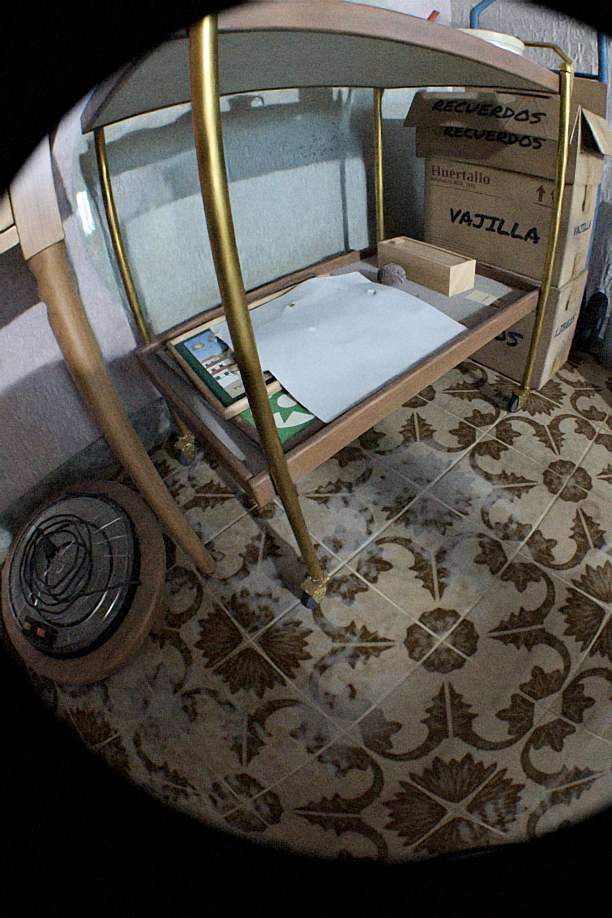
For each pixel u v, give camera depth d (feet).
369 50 0.889
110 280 1.986
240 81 1.162
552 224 1.958
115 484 2.202
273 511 2.297
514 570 1.986
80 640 1.366
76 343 0.953
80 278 1.804
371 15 0.617
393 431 2.778
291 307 1.994
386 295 2.055
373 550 2.111
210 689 1.475
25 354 1.683
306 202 2.836
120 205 1.770
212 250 0.742
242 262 2.715
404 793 1.131
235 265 0.780
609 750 1.149
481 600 1.871
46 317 1.718
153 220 2.010
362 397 1.573
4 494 1.805
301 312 1.951
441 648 1.691
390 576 1.994
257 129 2.153
